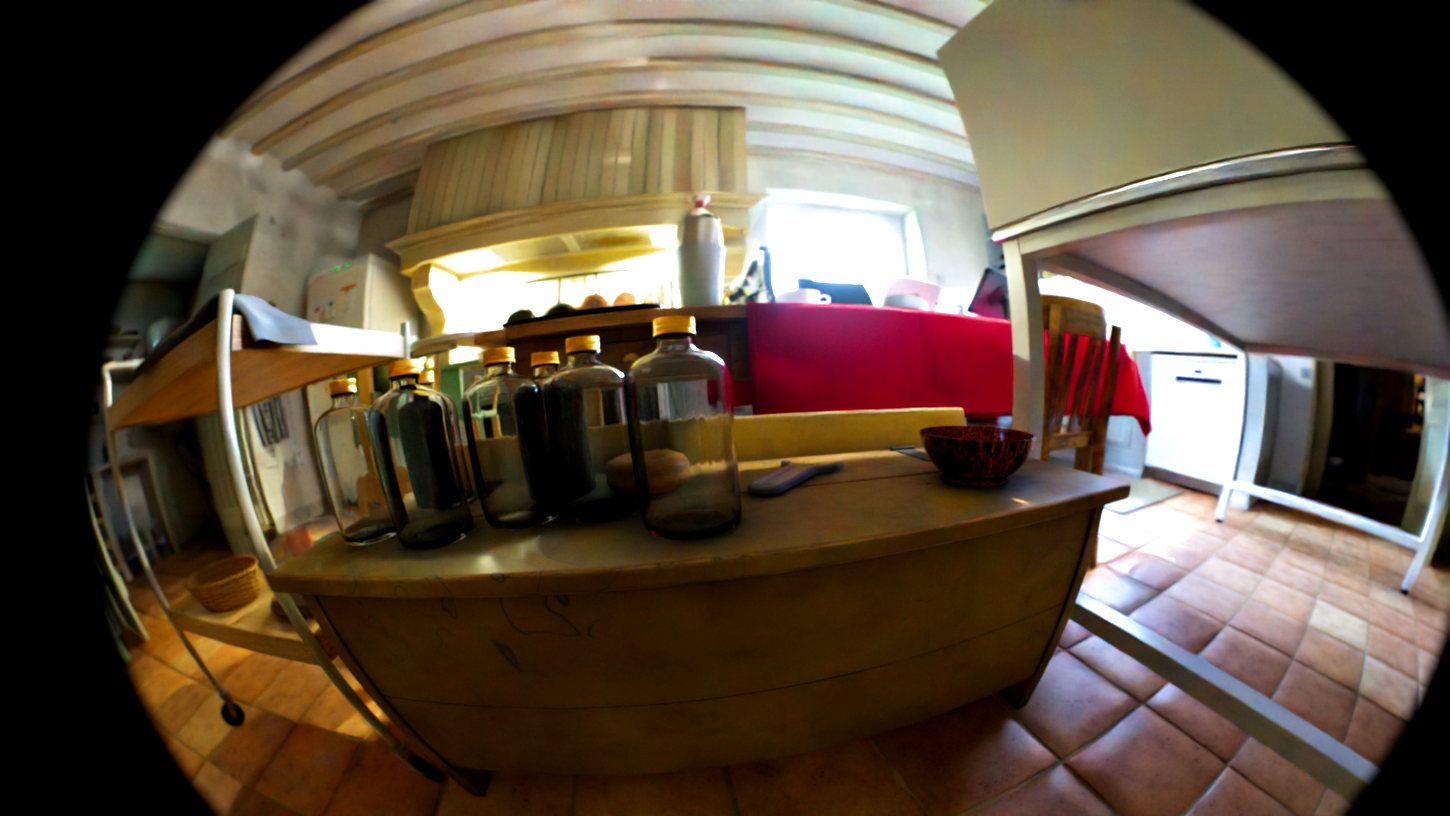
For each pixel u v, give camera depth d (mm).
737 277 2360
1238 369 874
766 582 302
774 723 357
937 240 2792
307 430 1479
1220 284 408
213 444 640
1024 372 556
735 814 355
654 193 1657
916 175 2516
